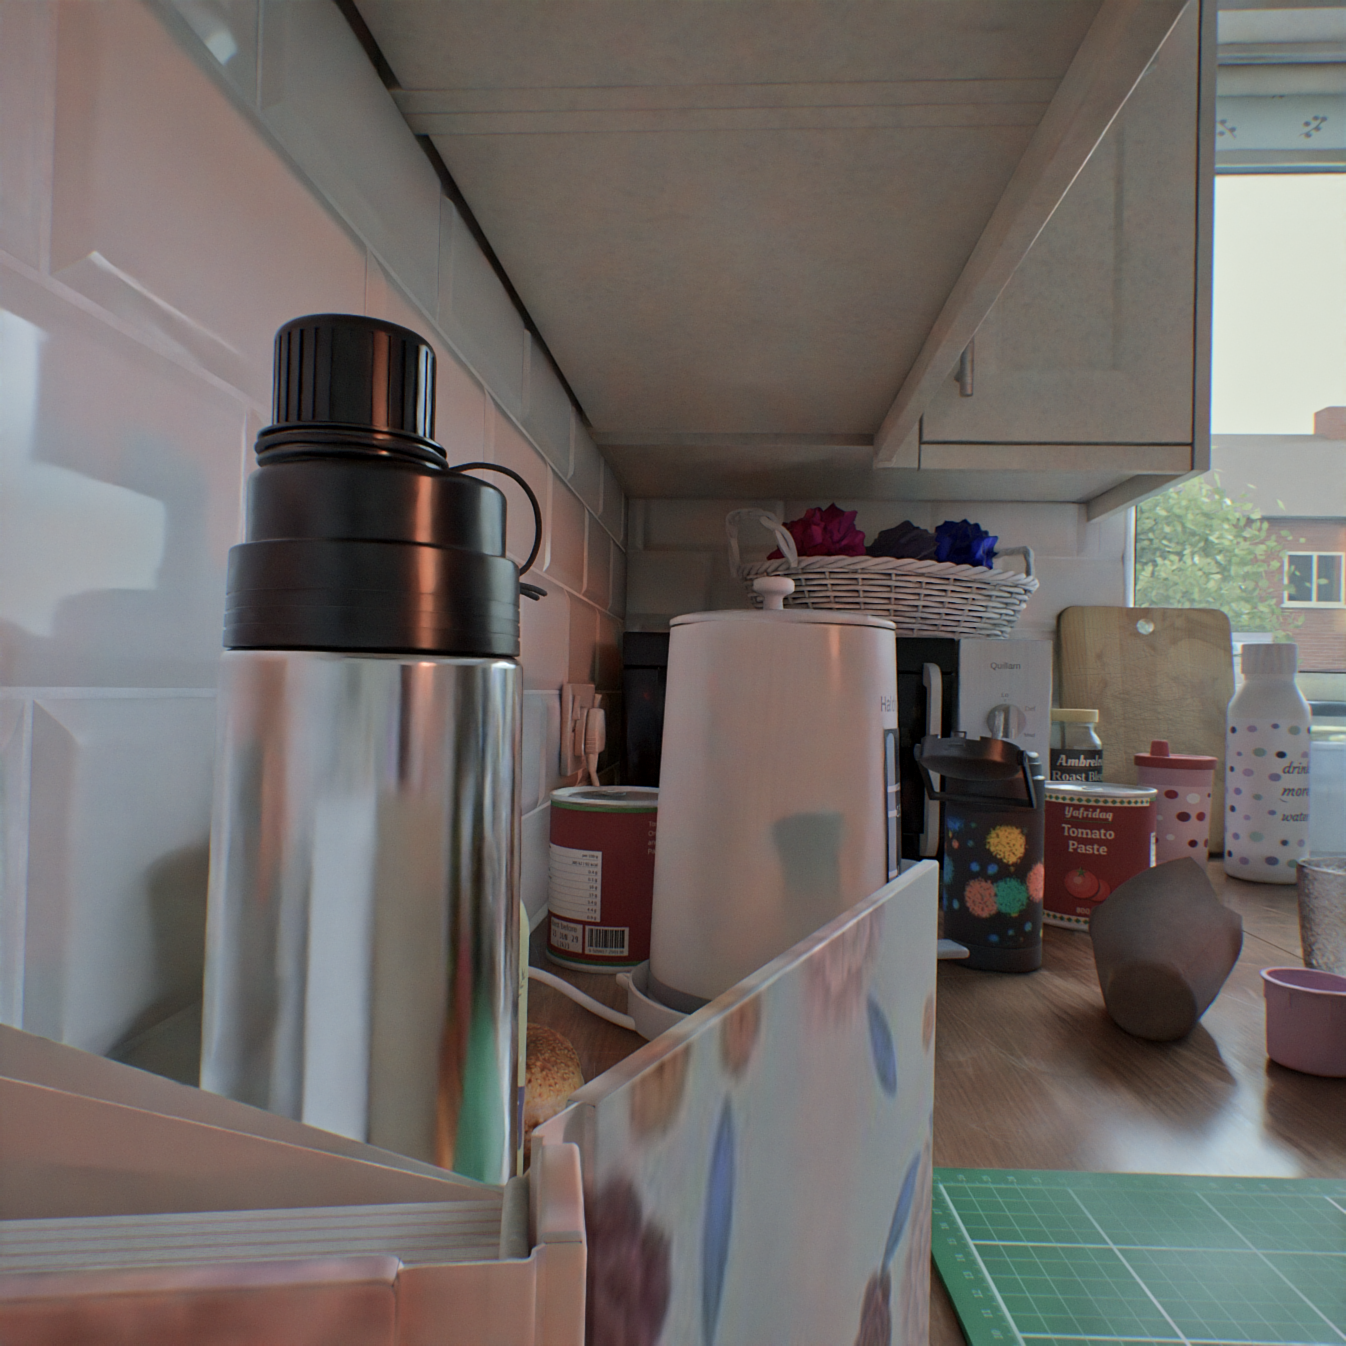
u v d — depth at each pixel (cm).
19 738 23.2
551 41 41.4
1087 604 135.1
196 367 30.5
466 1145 21.4
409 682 20.6
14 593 22.6
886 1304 14.2
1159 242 103.9
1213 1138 44.1
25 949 23.8
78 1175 7.5
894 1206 14.6
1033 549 135.8
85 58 24.7
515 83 44.4
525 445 74.2
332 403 21.4
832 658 52.6
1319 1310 31.2
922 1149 16.3
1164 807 106.2
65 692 25.0
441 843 21.0
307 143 37.2
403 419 22.0
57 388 23.8
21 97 22.4
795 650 52.0
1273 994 53.2
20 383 22.6
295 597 20.5
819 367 82.0
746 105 45.6
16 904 23.4
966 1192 38.1
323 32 37.9
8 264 22.7
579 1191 5.6
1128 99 104.3
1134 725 130.2
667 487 132.3
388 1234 5.7
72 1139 7.5
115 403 26.0
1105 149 105.0
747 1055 9.2
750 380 85.9
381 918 20.3
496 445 65.6
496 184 53.4
